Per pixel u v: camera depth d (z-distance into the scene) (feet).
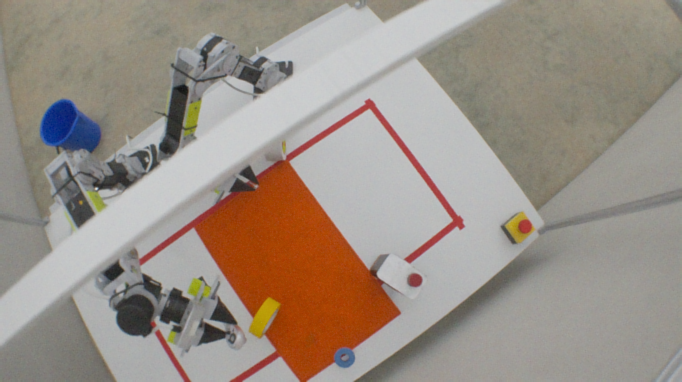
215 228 3.327
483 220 3.338
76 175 1.920
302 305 3.183
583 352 1.579
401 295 3.204
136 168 2.971
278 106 0.841
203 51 2.289
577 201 4.353
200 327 2.174
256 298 3.195
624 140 5.395
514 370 1.904
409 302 3.191
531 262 3.546
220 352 3.097
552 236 3.825
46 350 4.142
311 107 0.840
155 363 3.063
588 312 1.890
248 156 0.821
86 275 0.763
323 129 3.527
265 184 3.410
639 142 4.491
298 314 3.166
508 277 3.635
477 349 2.529
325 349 3.101
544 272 3.028
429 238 3.308
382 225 3.335
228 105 3.590
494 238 3.302
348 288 3.213
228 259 3.268
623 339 1.419
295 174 3.429
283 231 3.320
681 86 5.378
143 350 3.087
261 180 3.418
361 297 3.195
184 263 3.266
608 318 1.674
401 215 3.353
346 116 3.553
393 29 0.885
